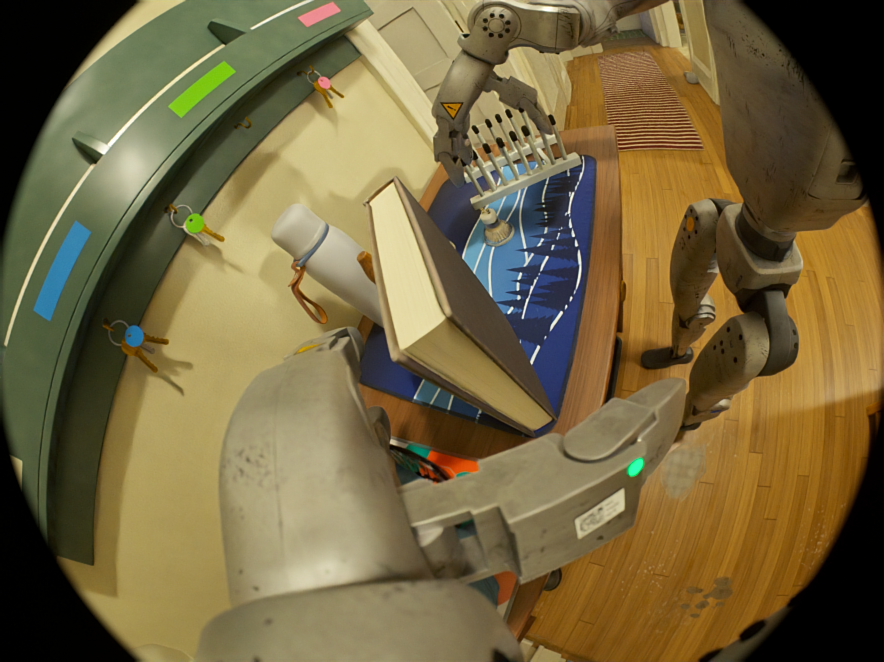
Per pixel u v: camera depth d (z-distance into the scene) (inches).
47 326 4.46
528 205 16.41
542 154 17.72
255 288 15.02
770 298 9.00
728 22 2.69
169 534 10.02
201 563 11.26
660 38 61.52
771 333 8.78
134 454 9.21
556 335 12.11
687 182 41.39
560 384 11.11
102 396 7.80
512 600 7.96
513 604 7.93
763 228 7.56
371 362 17.40
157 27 5.13
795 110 2.55
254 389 2.70
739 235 9.71
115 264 7.81
